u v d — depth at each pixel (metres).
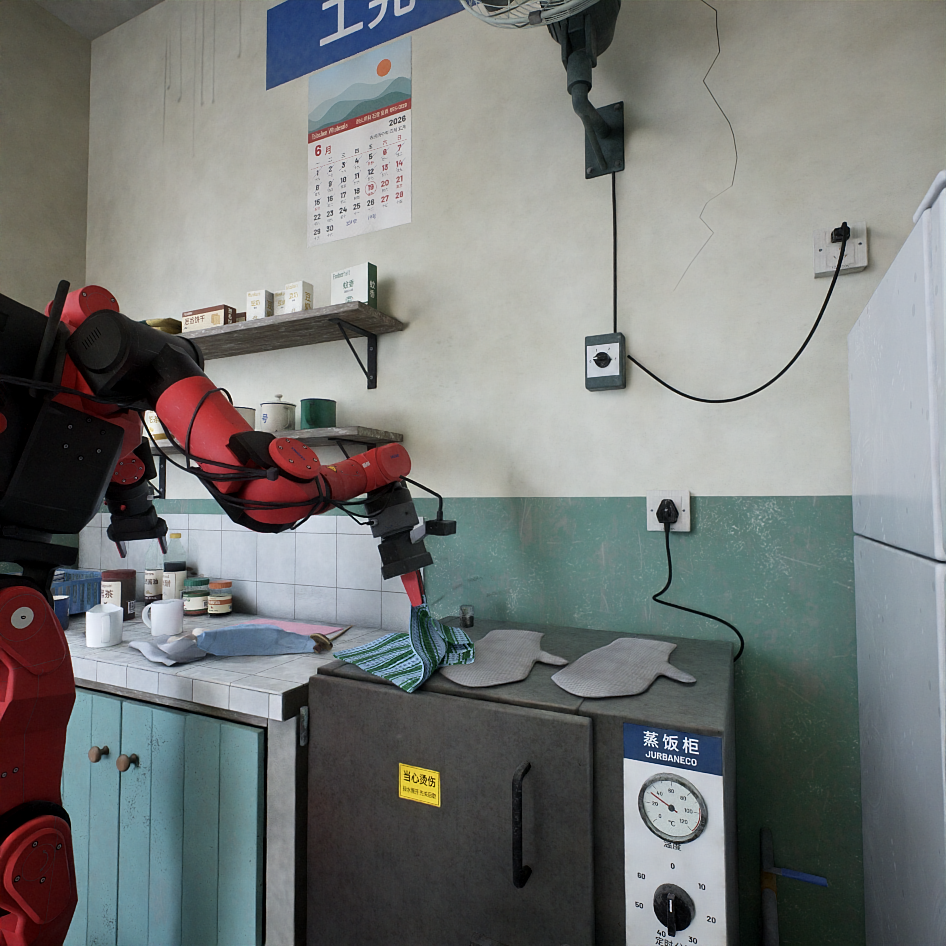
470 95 1.487
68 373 0.836
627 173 1.306
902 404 0.702
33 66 2.020
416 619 1.029
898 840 0.771
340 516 1.609
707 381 1.218
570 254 1.357
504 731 0.806
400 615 1.514
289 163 1.747
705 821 0.705
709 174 1.231
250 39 1.836
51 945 0.869
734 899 0.912
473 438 1.449
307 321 1.464
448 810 0.838
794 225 1.159
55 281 2.070
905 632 0.713
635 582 1.267
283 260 1.743
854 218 1.115
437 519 1.010
